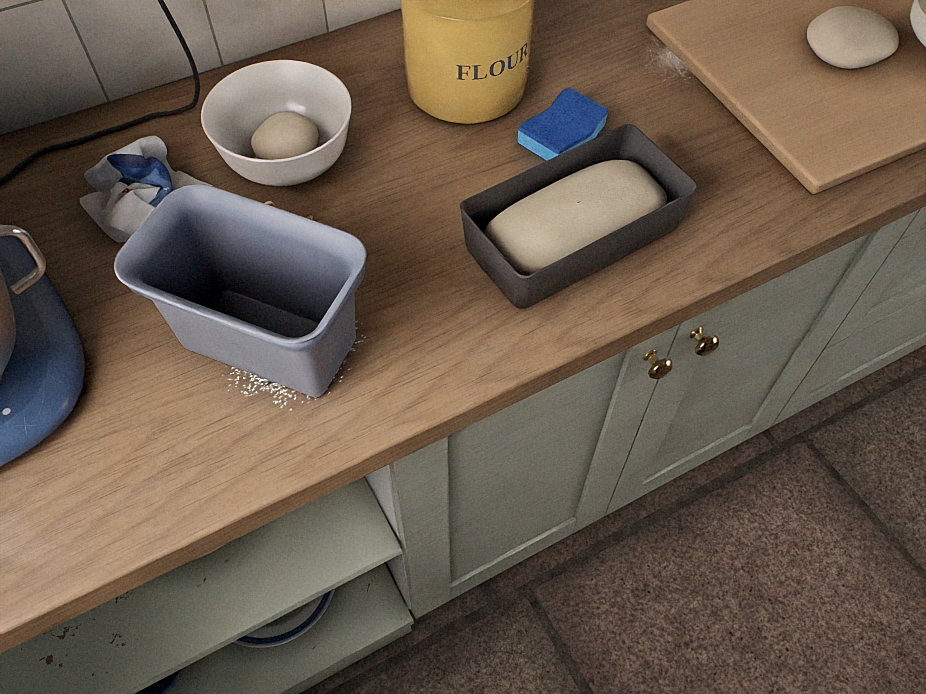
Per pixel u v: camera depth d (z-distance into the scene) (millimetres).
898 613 1638
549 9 1193
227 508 780
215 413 835
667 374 1158
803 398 1636
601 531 1724
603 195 919
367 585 1516
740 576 1674
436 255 947
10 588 740
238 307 901
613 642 1603
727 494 1769
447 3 941
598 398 1121
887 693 1559
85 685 1074
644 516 1743
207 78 1108
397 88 1101
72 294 914
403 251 950
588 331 892
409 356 873
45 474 798
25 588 740
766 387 1480
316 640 1463
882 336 1601
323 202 990
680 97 1094
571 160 953
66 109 1060
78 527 770
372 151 1037
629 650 1595
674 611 1635
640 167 958
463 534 1275
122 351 874
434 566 1297
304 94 1030
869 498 1767
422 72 1020
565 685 1560
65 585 741
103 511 778
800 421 1866
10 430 786
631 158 990
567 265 872
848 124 1038
